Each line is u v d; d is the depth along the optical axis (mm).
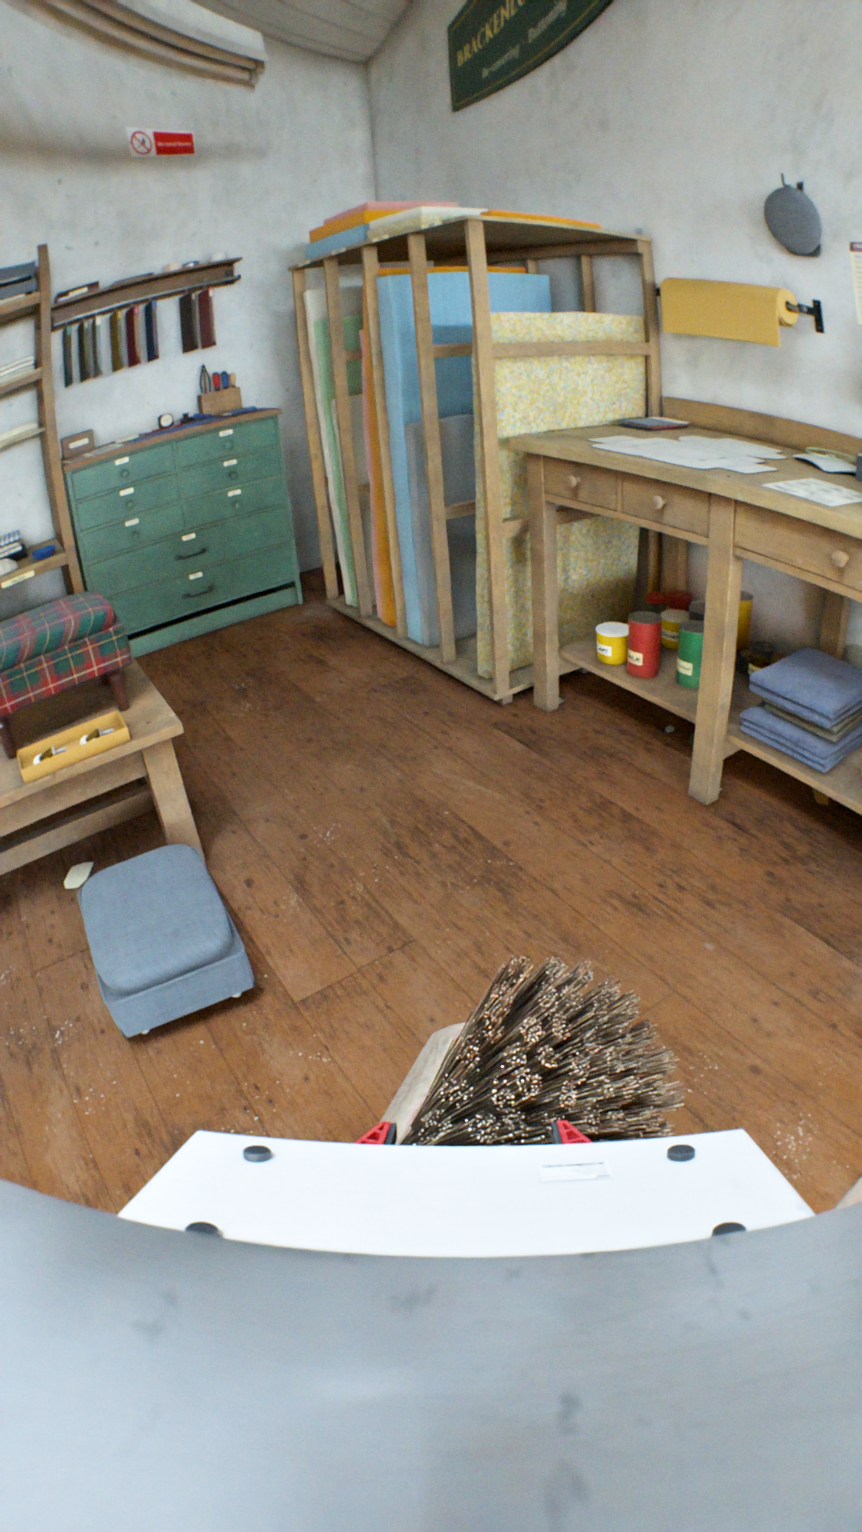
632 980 1555
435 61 2237
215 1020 1528
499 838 1982
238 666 2997
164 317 2883
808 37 1317
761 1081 1307
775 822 1950
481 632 2543
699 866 1833
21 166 2103
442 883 1853
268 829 2078
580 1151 147
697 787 2039
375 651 3006
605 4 1630
